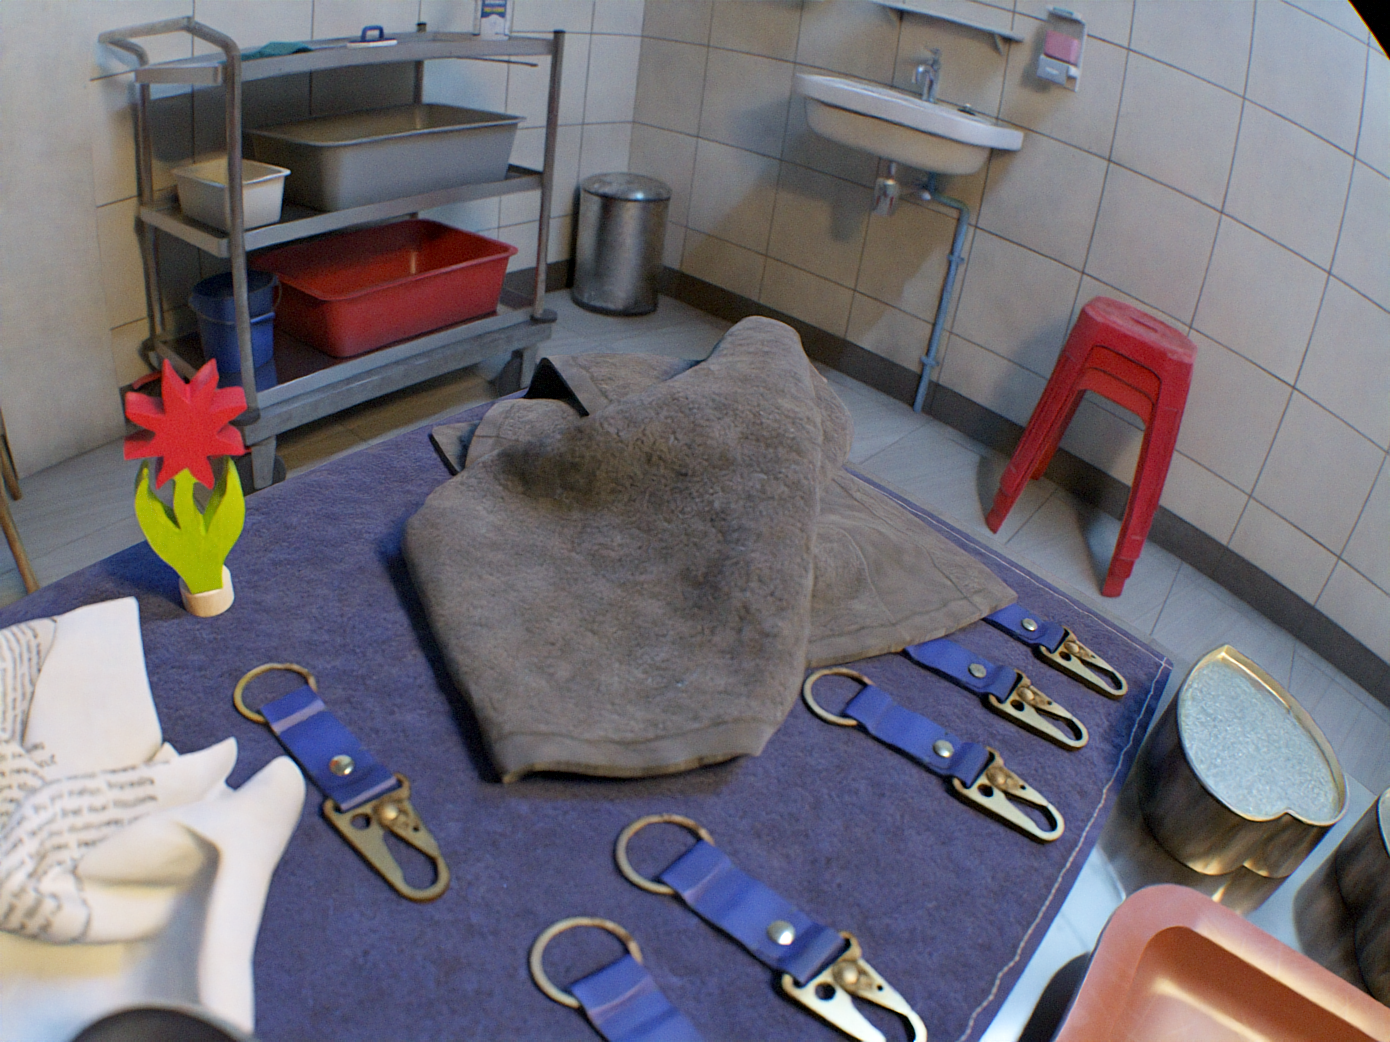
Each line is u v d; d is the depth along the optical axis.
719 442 0.307
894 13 1.725
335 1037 0.186
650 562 0.308
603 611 0.300
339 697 0.279
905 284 2.122
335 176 1.464
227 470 0.277
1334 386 1.317
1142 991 0.196
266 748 0.258
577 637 0.293
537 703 0.266
